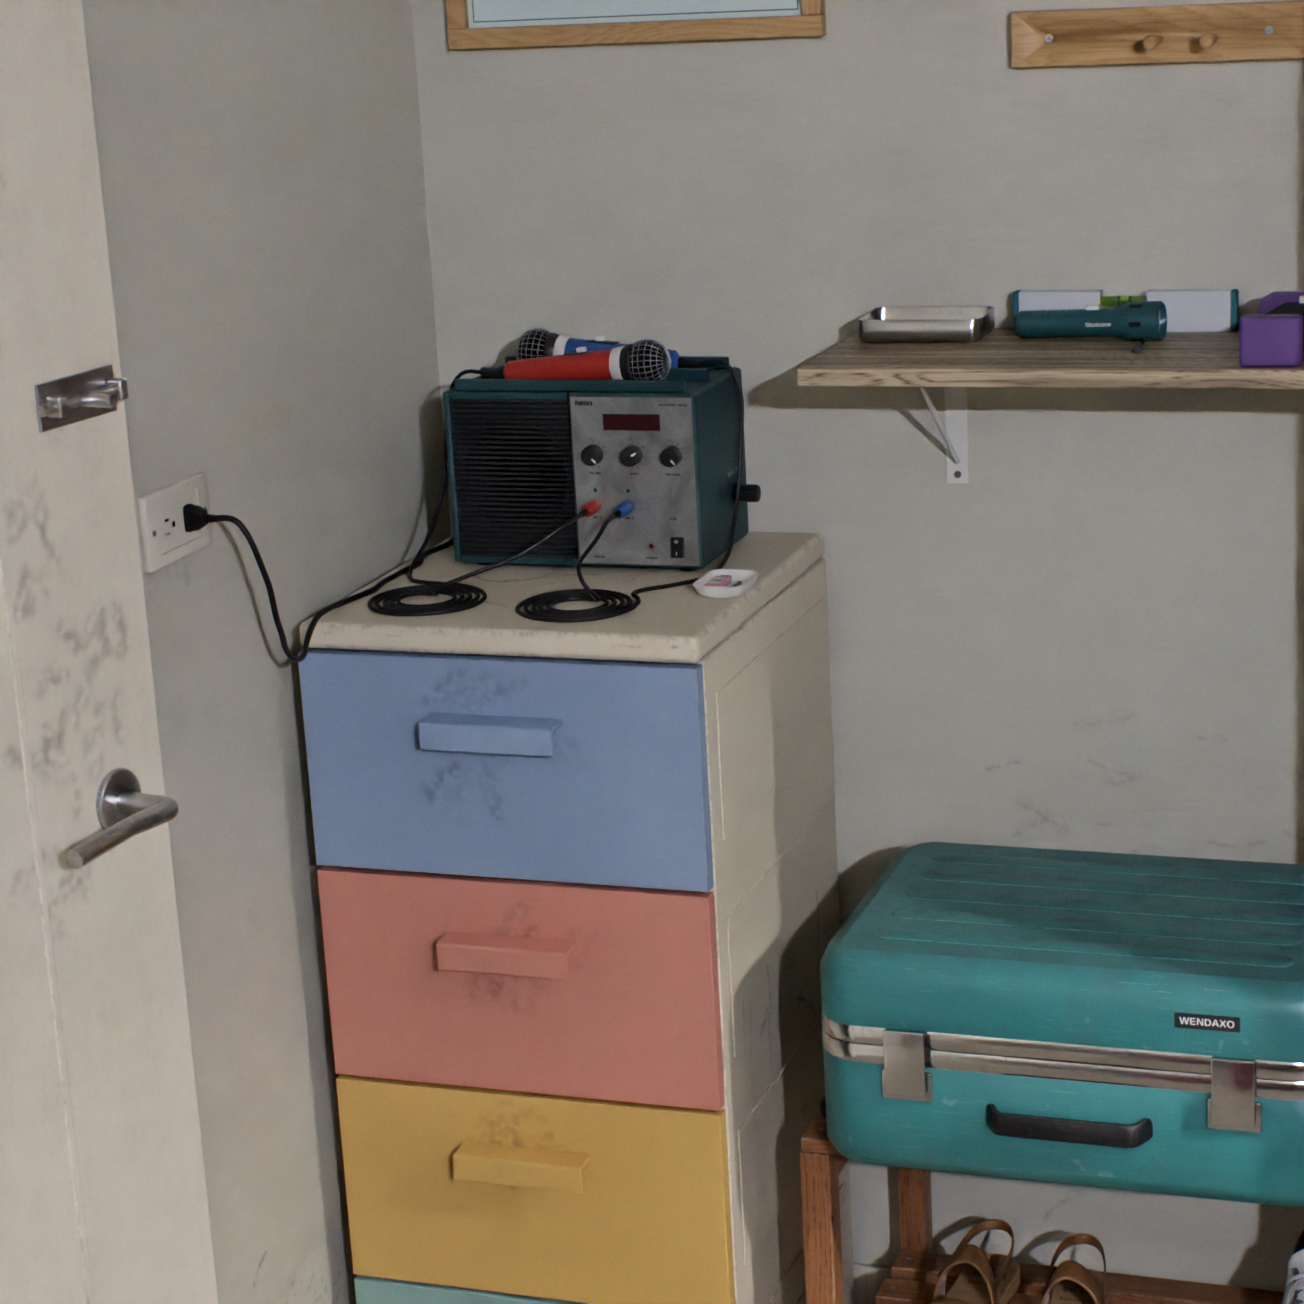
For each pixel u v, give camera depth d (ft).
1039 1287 10.328
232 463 9.038
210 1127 9.068
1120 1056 8.625
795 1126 10.010
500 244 10.312
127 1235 7.466
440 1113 9.563
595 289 10.235
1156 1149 8.673
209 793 8.977
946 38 9.569
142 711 7.355
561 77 10.063
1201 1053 8.540
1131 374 8.833
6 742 6.887
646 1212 9.395
